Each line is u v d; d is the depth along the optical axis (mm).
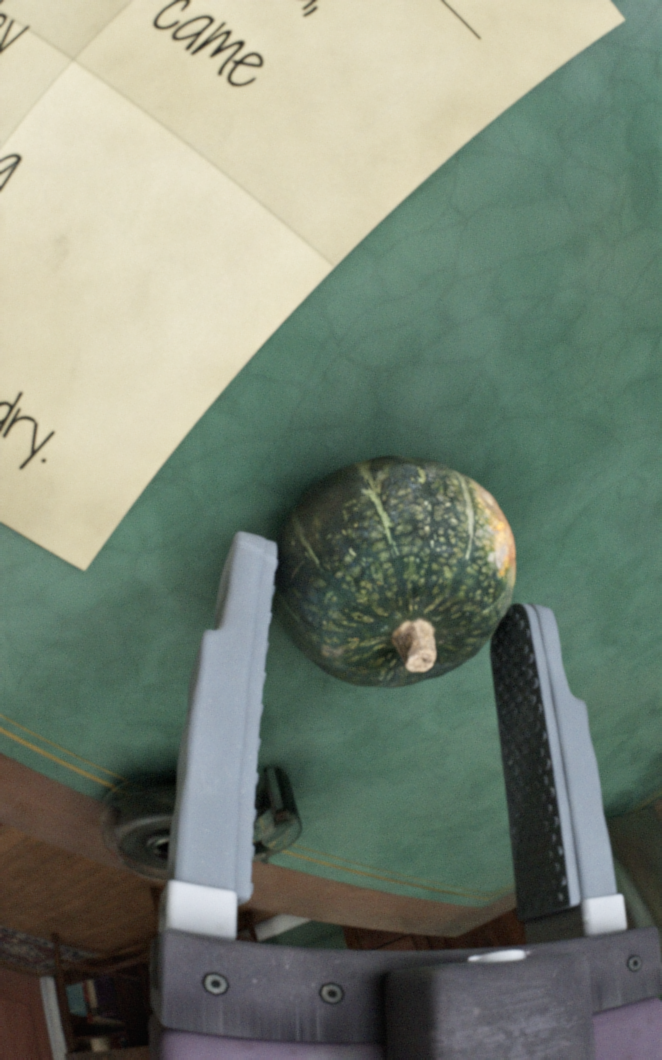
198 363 161
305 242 152
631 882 375
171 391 163
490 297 178
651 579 277
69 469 164
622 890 372
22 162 113
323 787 289
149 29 105
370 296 167
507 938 1309
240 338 161
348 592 161
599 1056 88
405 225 158
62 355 146
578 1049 72
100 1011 2177
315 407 181
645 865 404
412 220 158
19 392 146
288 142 135
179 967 79
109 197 128
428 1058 68
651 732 373
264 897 353
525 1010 76
